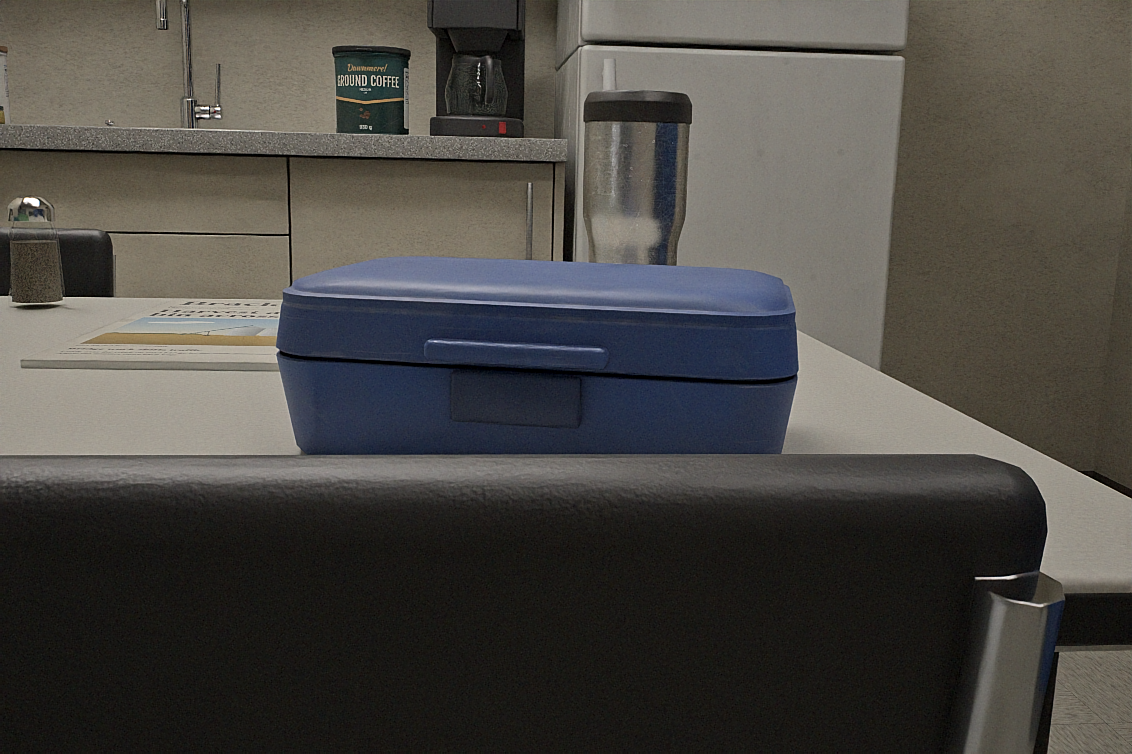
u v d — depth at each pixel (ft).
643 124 2.523
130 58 7.969
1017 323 8.999
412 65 8.162
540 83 8.273
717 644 0.791
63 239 3.127
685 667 0.796
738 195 6.467
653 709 0.806
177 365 2.003
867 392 1.951
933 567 0.785
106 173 6.299
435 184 6.484
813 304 6.639
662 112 2.524
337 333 1.350
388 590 0.752
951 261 8.844
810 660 0.803
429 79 8.192
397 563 0.745
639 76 6.280
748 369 1.270
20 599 0.730
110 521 0.723
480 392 1.316
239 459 0.766
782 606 0.785
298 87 8.116
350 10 8.046
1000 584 0.781
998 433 1.661
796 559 0.772
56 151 6.526
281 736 0.786
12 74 7.915
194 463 0.756
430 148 6.314
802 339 2.555
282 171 6.388
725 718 0.815
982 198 8.767
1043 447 9.234
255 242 6.452
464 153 6.337
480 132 7.024
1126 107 8.732
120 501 0.726
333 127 8.195
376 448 1.383
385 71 6.848
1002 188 8.766
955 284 8.885
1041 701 0.791
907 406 1.840
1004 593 0.769
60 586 0.729
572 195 6.737
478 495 0.751
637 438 1.316
